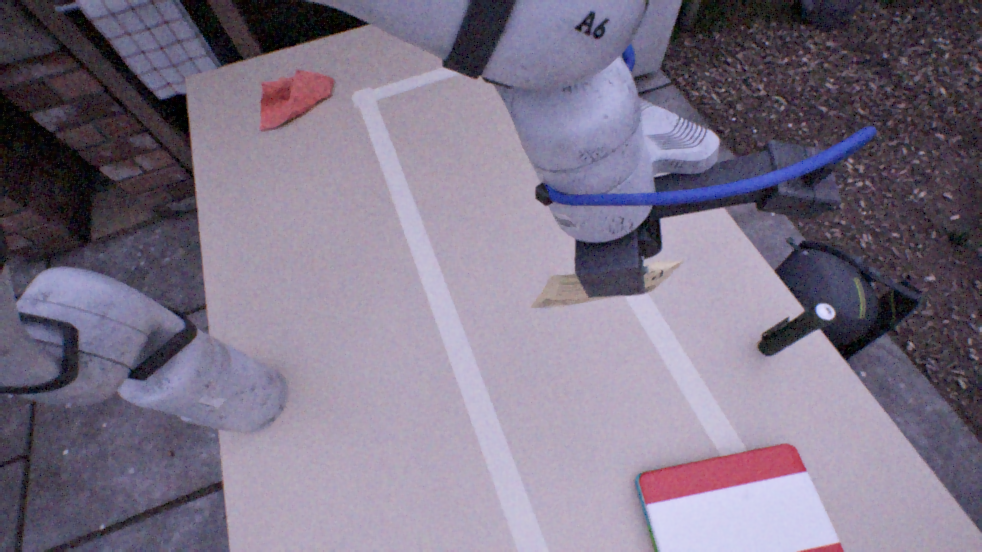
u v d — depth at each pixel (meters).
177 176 1.575
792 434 0.579
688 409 0.600
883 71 1.892
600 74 0.223
